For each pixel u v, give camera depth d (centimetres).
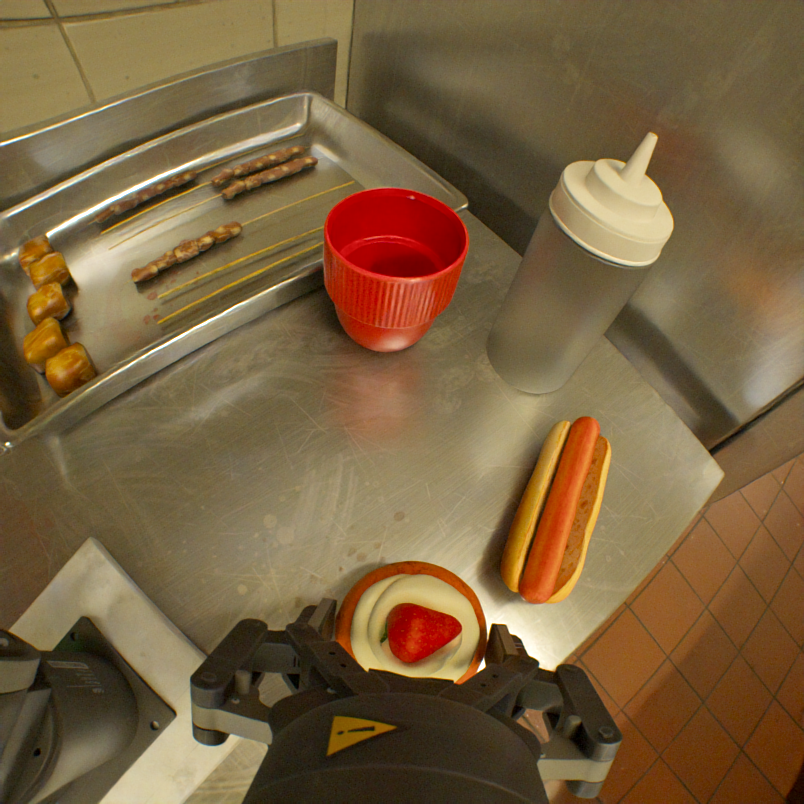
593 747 11.7
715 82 21.4
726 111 21.9
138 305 34.4
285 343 34.3
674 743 95.1
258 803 6.9
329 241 25.8
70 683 15.4
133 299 34.6
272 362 33.4
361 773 7.1
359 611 21.2
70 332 32.6
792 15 17.8
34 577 24.3
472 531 29.7
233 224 37.7
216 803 20.3
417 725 8.8
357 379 33.6
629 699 100.7
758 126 21.0
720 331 31.5
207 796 20.4
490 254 41.0
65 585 23.1
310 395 32.6
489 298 38.5
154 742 20.1
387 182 42.3
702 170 25.6
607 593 28.7
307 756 8.0
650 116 26.2
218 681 12.8
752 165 22.5
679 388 37.9
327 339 34.8
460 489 30.9
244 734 12.3
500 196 43.2
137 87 34.7
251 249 38.1
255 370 33.0
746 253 26.3
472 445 32.4
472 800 6.6
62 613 22.3
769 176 22.0
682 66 22.3
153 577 25.9
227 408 31.5
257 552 27.5
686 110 23.8
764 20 18.5
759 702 100.9
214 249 37.7
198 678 12.7
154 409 30.8
